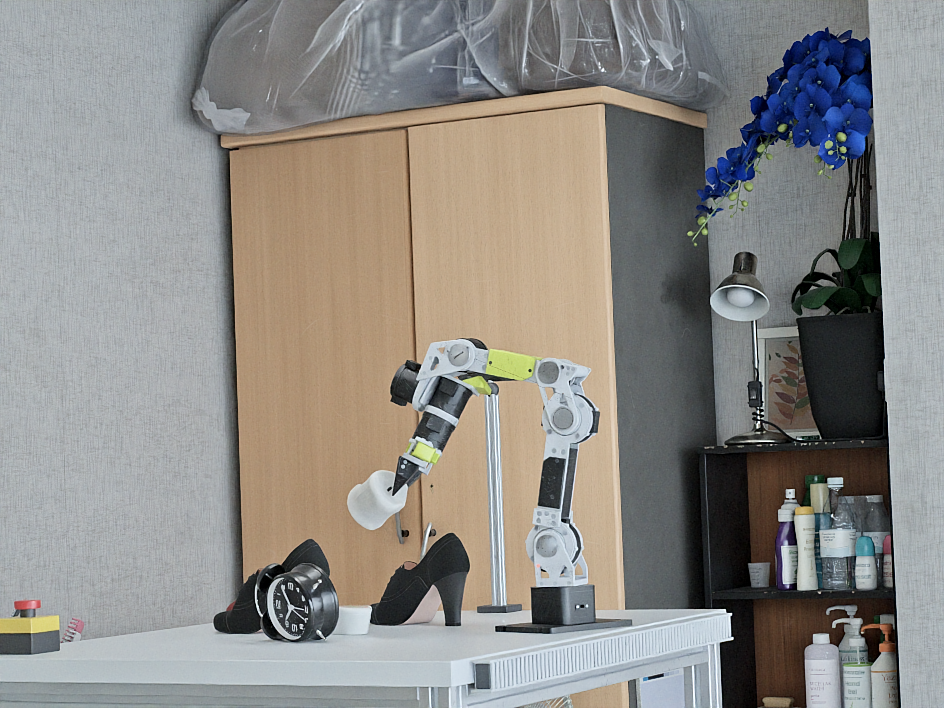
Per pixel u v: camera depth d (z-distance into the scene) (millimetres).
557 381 3638
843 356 4746
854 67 4723
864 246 4780
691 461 4977
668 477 4873
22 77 4616
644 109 4849
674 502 4892
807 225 5029
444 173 4872
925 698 4542
